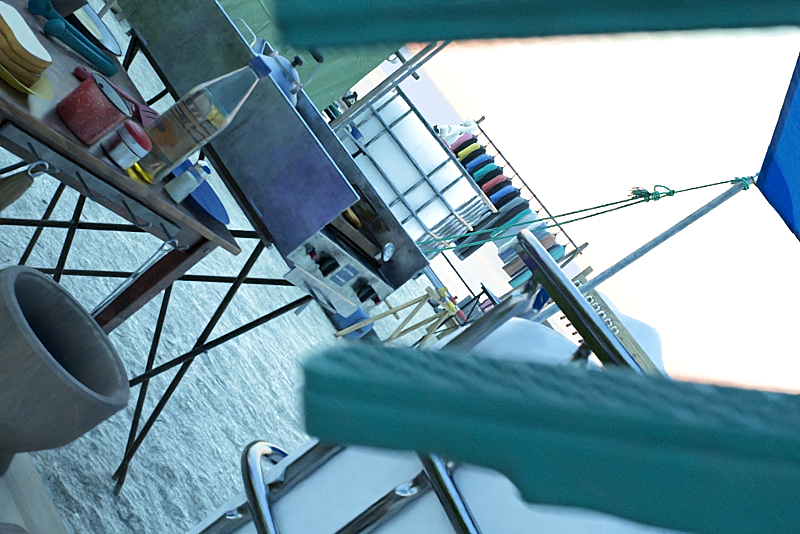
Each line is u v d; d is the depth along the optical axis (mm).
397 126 7987
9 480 970
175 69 2632
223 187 7039
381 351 170
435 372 158
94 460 2966
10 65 1658
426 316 11813
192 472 3492
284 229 2430
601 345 1234
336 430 162
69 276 3715
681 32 126
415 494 1281
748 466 129
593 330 1250
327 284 2618
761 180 4910
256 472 1431
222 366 4505
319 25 152
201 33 2637
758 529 130
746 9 121
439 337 11288
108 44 2489
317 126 3043
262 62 1981
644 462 136
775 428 129
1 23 1649
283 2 154
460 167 7849
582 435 141
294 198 2443
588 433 141
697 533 135
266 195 2466
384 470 1351
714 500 132
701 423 133
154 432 3446
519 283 12747
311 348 6111
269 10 7403
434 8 141
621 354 1204
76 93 1798
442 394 152
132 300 2271
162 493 3195
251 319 5415
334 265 2510
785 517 128
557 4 132
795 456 127
